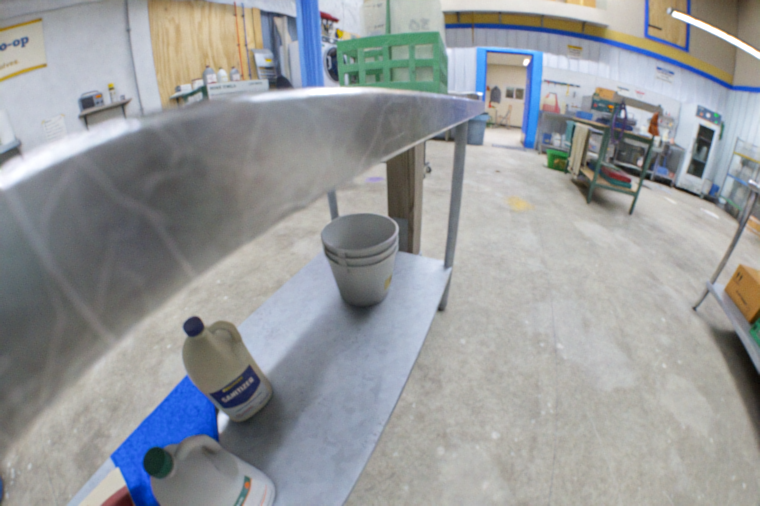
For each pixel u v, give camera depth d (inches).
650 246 59.55
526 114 192.78
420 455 25.72
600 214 80.37
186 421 19.50
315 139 2.97
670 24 74.65
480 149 178.37
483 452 24.96
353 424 21.05
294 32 133.74
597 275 50.77
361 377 25.45
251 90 21.09
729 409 14.56
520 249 62.36
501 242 65.69
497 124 350.55
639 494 13.86
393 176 44.16
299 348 28.79
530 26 139.07
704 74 75.86
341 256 28.82
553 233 68.80
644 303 40.54
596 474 18.51
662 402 22.41
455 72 189.07
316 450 18.83
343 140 3.52
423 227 74.43
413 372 36.18
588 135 81.54
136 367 34.04
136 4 48.10
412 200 44.98
